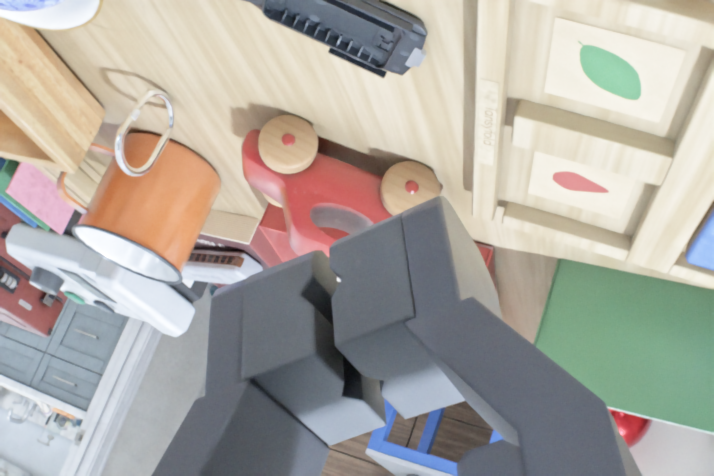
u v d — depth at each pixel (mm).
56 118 500
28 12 287
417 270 86
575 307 479
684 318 454
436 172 456
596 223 426
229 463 86
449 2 319
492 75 326
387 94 400
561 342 472
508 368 72
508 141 386
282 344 90
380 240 92
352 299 89
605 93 323
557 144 354
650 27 265
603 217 418
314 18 356
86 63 492
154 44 439
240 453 88
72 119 513
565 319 478
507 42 305
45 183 664
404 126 423
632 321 464
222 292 100
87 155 648
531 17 300
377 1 331
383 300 86
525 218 436
